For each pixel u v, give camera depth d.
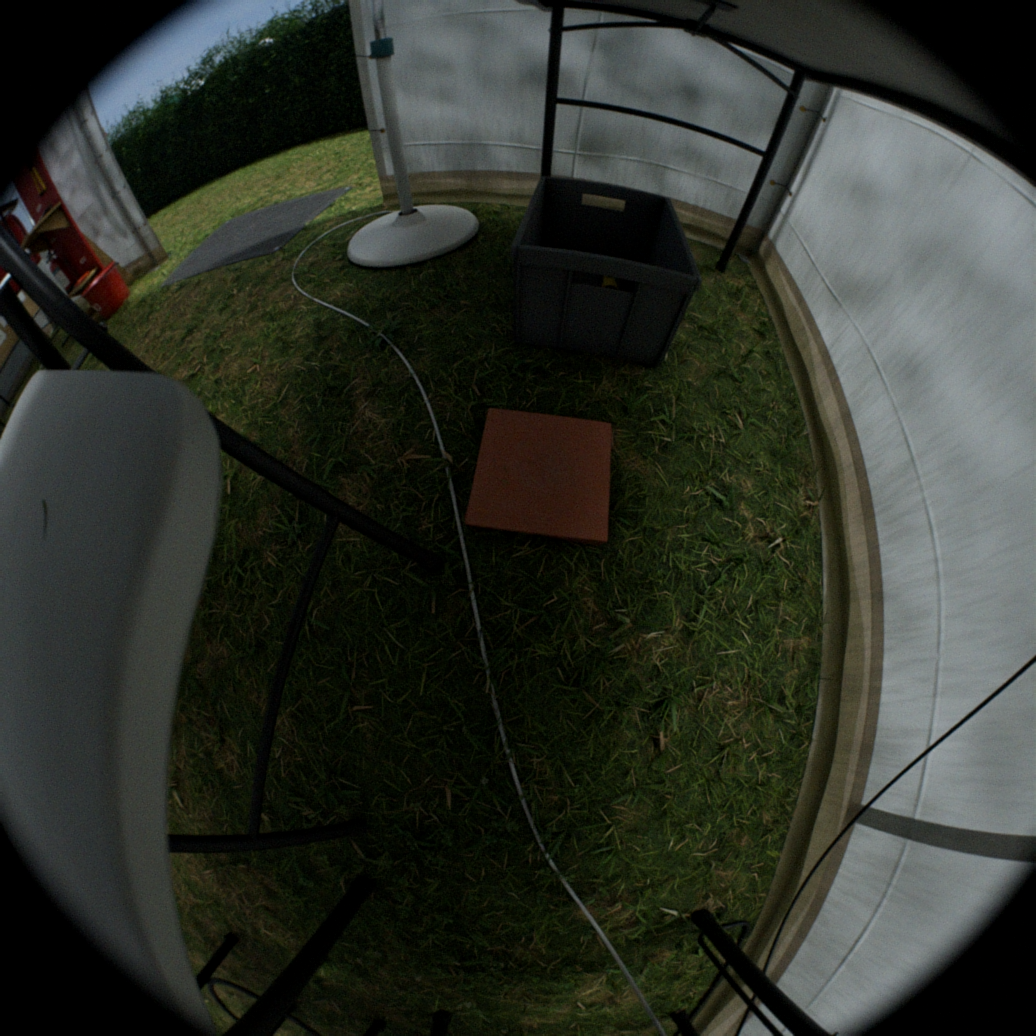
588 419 0.597
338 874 0.306
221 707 0.396
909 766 0.188
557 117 0.613
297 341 0.661
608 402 0.613
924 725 0.225
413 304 0.698
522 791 0.382
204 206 1.339
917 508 0.334
